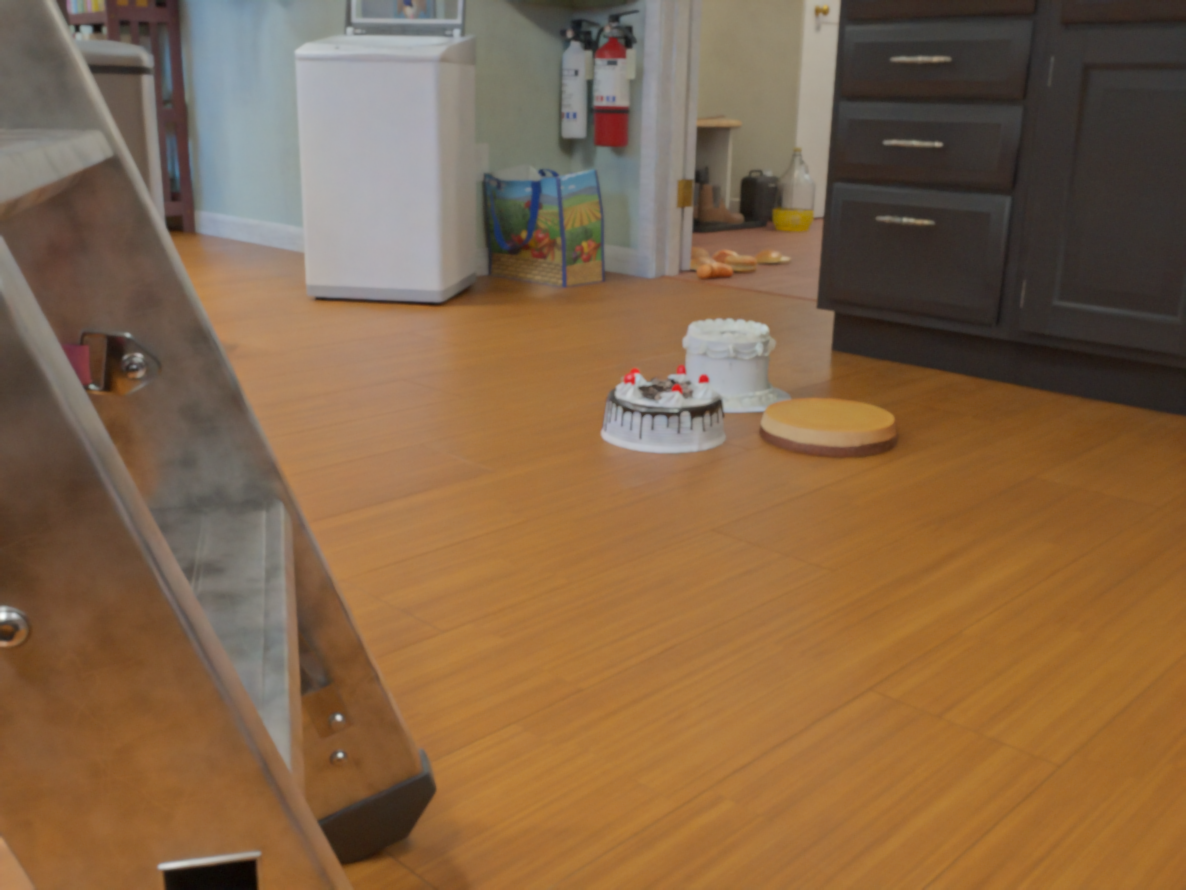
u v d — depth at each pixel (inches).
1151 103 81.19
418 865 34.71
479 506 64.97
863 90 96.52
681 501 66.45
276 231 168.87
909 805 38.18
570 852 35.45
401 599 52.86
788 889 33.99
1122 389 89.88
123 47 96.01
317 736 33.40
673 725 42.74
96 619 15.27
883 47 94.28
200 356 29.63
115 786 15.98
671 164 145.64
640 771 39.78
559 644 48.85
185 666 15.75
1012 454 76.70
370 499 65.72
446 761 40.13
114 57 95.29
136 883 16.46
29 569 14.87
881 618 51.95
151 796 16.15
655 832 36.50
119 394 29.18
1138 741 42.32
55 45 26.88
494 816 37.14
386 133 120.76
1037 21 86.21
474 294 133.34
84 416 14.90
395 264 124.51
